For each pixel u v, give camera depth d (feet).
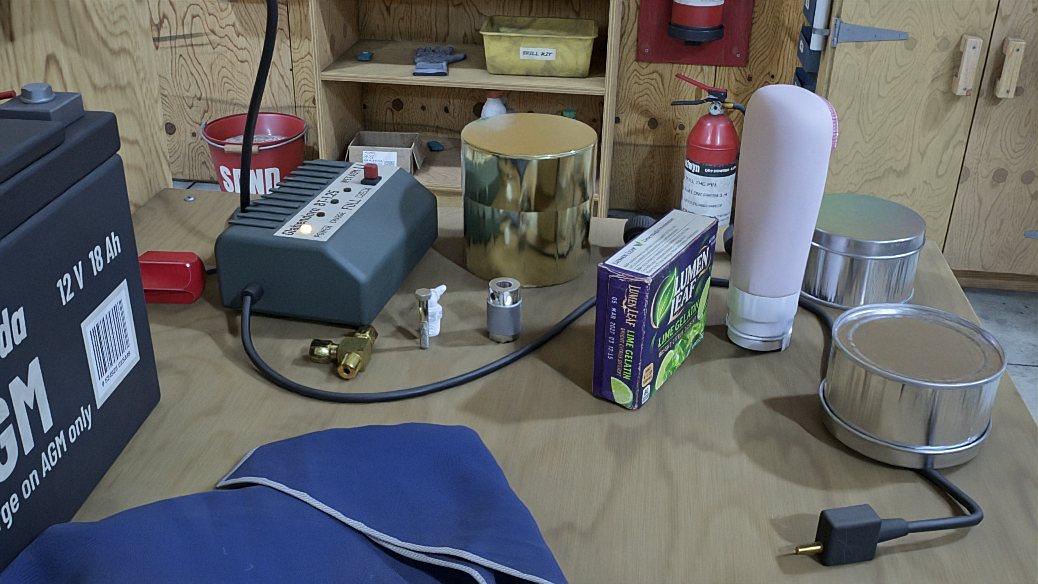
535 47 8.475
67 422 1.352
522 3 9.356
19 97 1.371
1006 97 7.691
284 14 9.688
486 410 1.650
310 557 1.254
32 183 1.234
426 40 9.625
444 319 1.918
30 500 1.273
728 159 8.673
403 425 1.498
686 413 1.653
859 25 7.749
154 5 9.812
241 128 9.912
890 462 1.516
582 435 1.593
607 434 1.597
